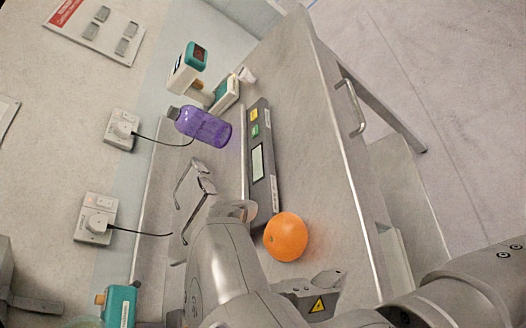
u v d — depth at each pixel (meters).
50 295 0.506
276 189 0.443
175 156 0.889
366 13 1.739
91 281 0.578
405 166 0.963
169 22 1.229
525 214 0.797
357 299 0.292
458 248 0.935
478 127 1.011
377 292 0.279
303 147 0.447
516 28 0.964
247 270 0.146
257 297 0.122
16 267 0.482
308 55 0.524
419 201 0.883
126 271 0.643
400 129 1.002
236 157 0.515
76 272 0.565
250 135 0.533
